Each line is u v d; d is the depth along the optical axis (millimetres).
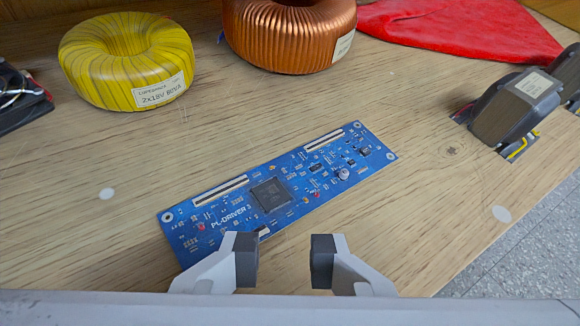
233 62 283
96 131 214
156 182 194
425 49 342
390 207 204
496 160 244
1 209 171
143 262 163
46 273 154
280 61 258
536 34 398
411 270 178
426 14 385
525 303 83
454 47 335
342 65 302
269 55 255
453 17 398
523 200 222
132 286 155
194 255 165
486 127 248
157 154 208
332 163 217
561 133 277
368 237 188
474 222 205
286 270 169
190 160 208
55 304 77
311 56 258
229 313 76
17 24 280
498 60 339
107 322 73
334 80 285
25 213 171
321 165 213
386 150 232
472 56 337
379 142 236
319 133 239
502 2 454
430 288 173
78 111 223
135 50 249
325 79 284
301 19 239
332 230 188
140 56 210
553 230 1177
